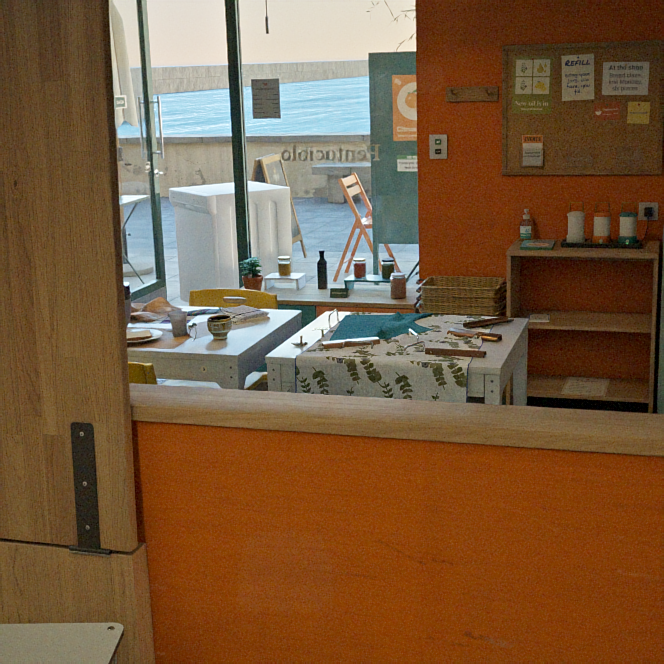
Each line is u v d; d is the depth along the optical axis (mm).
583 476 1733
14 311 1919
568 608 1793
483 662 1860
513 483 1769
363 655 1924
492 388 3574
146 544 2001
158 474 1959
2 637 1706
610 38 5241
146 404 1924
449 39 5458
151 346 3961
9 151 1864
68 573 1994
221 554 1960
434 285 5717
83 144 1821
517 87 5405
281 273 6243
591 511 1743
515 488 1770
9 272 1907
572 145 5395
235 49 6194
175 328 4082
